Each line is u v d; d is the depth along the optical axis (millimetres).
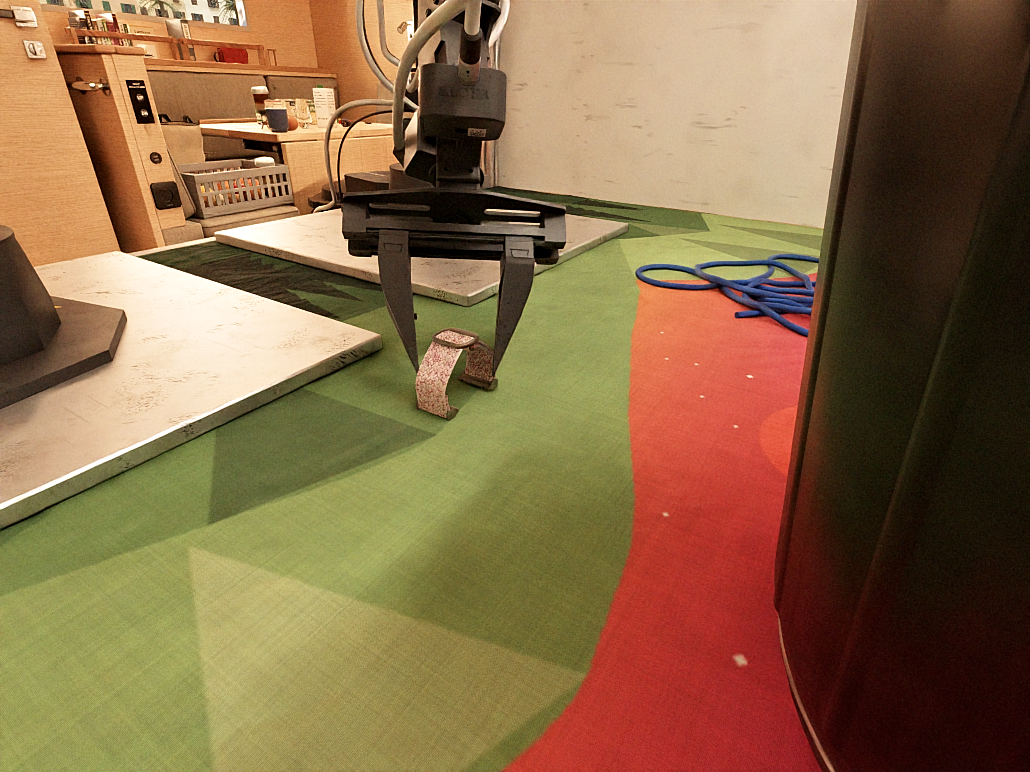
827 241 145
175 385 357
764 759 178
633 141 1016
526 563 249
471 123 296
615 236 810
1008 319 84
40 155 1617
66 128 1644
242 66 3239
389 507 279
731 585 241
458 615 223
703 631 220
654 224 902
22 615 218
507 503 285
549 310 536
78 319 426
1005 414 87
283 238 700
